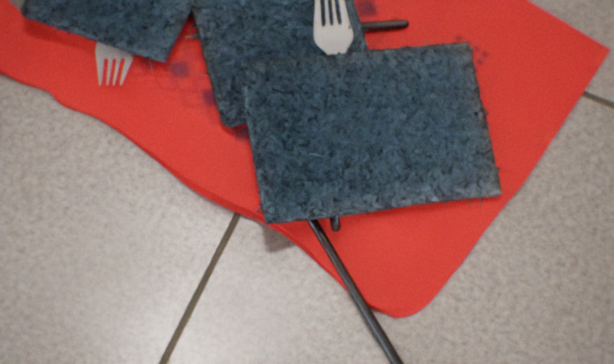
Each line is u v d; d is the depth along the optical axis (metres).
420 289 0.991
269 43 1.033
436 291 0.992
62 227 1.002
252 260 0.997
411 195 1.001
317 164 0.992
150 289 0.986
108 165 1.022
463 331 0.983
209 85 1.031
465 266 1.002
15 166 1.019
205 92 1.029
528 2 1.084
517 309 0.991
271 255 1.000
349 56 1.018
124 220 1.006
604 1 1.095
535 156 1.037
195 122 1.019
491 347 0.979
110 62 1.032
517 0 1.083
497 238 1.012
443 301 0.991
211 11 1.042
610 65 1.072
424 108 1.022
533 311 0.991
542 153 1.038
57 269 0.989
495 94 1.054
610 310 0.993
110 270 0.990
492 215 1.016
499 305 0.991
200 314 0.980
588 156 1.041
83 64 1.042
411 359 0.973
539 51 1.070
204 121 1.019
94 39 1.031
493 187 1.018
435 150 1.014
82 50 1.045
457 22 1.073
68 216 1.005
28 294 0.981
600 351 0.981
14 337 0.968
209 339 0.973
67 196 1.011
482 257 1.005
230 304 0.984
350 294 0.990
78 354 0.965
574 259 1.008
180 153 1.016
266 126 0.990
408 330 0.981
